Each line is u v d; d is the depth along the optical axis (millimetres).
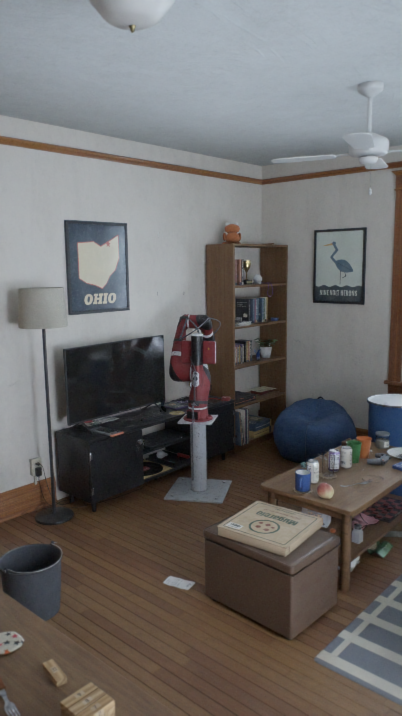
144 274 4486
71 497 4040
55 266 3885
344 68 2742
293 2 2042
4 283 3623
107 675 1272
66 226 3892
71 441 3854
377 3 2059
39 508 3950
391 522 3354
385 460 3396
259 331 5682
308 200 5161
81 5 2044
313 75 2838
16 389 3760
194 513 3841
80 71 2735
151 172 4434
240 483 4356
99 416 4037
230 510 3880
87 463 3763
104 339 4258
